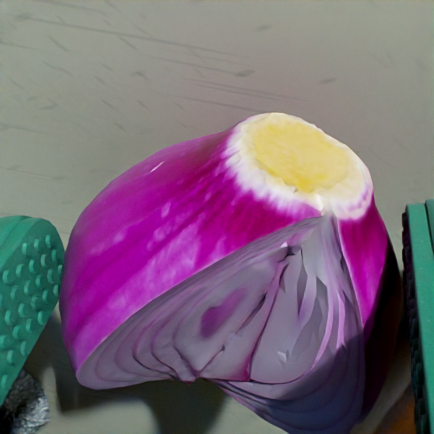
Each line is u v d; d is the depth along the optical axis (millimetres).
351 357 113
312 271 109
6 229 126
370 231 106
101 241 114
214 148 106
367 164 150
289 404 136
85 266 114
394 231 168
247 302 125
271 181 99
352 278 104
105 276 110
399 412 201
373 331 109
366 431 228
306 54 128
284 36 126
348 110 138
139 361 131
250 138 103
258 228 99
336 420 124
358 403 116
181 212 104
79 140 154
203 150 109
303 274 111
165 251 104
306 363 122
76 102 145
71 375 261
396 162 149
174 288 103
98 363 120
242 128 105
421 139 142
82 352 114
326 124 142
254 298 124
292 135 108
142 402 274
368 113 138
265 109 141
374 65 129
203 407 271
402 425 206
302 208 99
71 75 139
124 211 113
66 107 147
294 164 104
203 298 112
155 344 124
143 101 143
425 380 81
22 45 134
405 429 208
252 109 141
